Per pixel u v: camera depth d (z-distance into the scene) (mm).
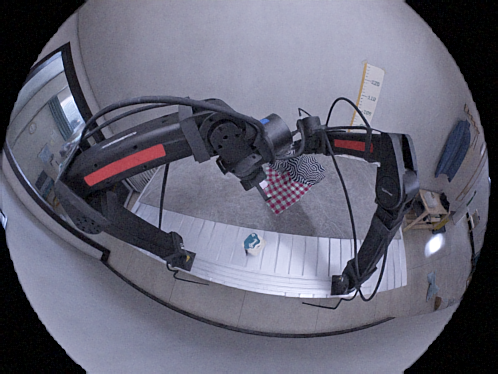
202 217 596
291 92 696
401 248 385
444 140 383
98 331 134
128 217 233
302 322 776
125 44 462
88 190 129
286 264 456
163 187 263
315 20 339
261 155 223
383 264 160
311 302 872
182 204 643
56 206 1741
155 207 644
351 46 381
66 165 94
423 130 485
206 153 179
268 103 780
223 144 173
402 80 362
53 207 1590
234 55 584
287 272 449
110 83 702
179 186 712
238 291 998
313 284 376
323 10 274
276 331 758
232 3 333
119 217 207
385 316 564
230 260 487
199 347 376
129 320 345
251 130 206
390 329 305
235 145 181
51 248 295
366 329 502
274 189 638
